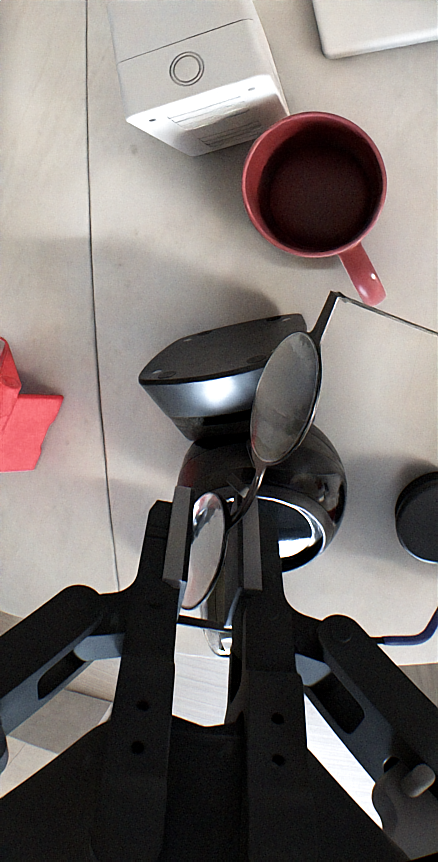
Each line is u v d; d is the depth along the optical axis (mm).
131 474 316
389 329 301
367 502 264
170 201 379
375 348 300
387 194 331
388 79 357
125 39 284
